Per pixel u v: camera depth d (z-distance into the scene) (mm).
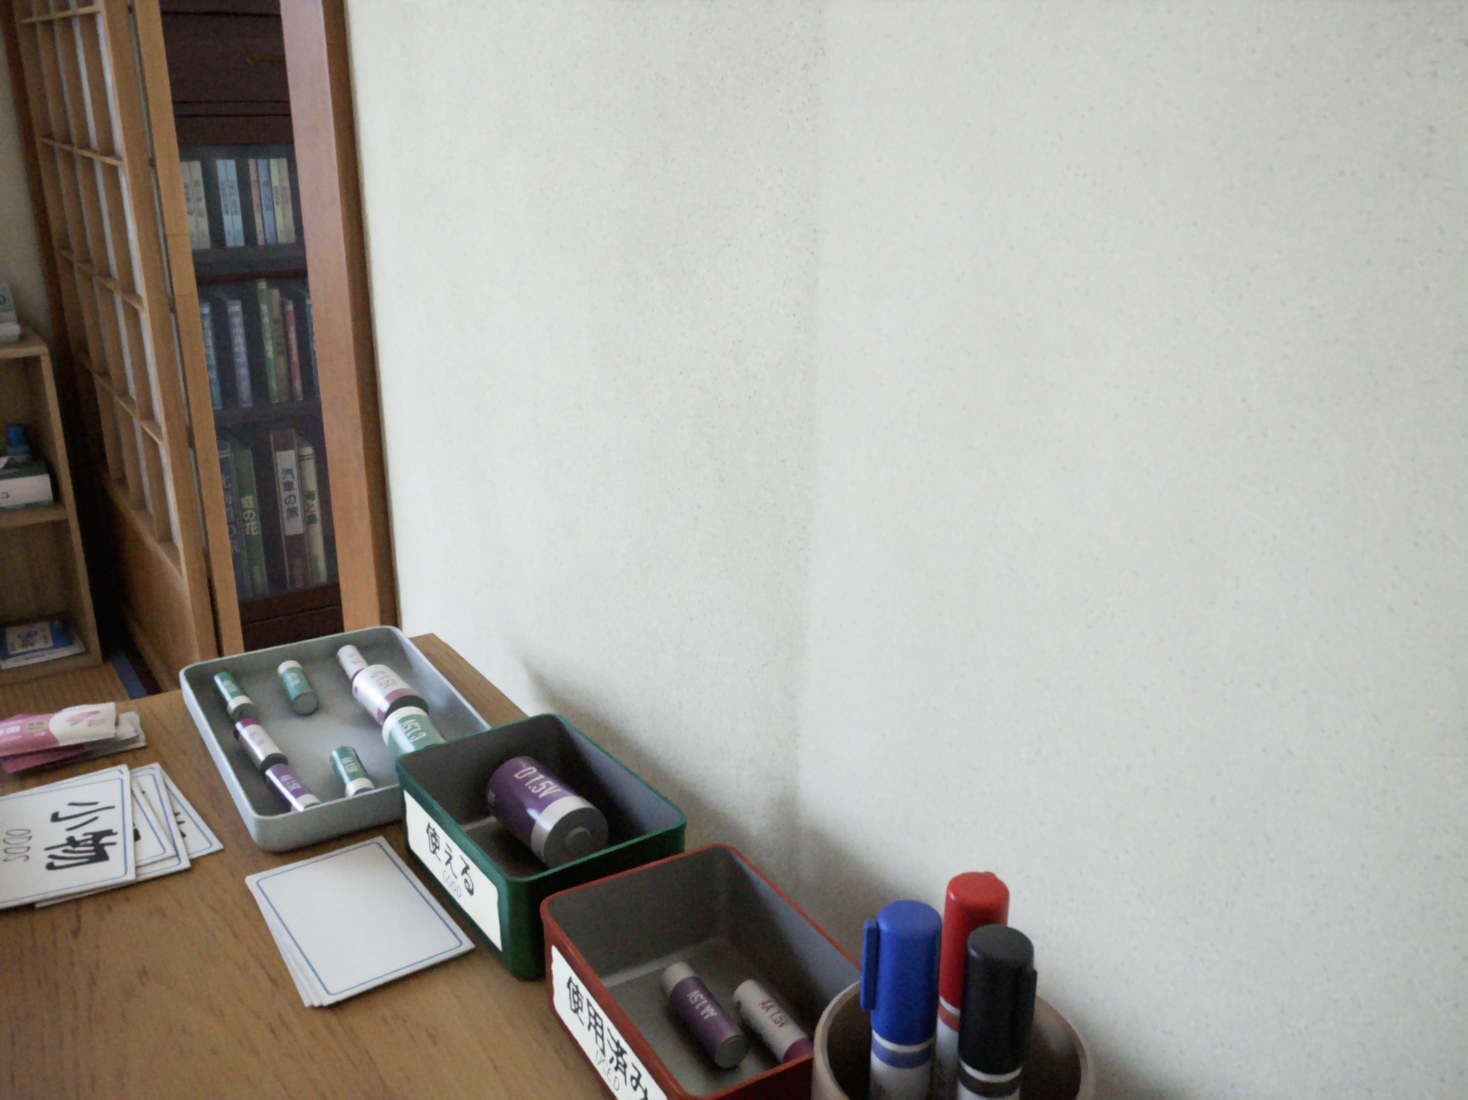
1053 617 499
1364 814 404
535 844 653
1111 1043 516
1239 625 429
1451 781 378
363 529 1167
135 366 2196
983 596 530
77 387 2775
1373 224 367
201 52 2372
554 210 781
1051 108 455
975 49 479
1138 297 439
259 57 2398
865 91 533
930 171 510
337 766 738
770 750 689
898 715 591
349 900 641
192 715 813
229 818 718
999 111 475
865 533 587
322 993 577
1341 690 402
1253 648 426
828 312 580
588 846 660
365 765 767
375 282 1069
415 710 770
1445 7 341
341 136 1040
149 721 823
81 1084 530
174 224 1919
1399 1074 410
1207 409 424
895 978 386
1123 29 424
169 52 2344
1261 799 435
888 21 514
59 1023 563
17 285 2694
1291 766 423
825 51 549
